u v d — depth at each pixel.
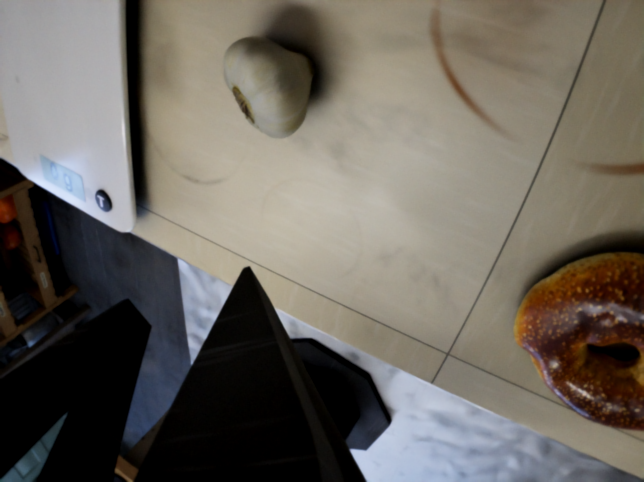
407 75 0.185
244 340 0.057
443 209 0.208
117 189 0.296
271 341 0.054
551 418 0.234
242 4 0.204
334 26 0.189
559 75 0.154
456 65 0.173
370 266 0.245
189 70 0.239
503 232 0.198
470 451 0.509
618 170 0.159
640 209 0.161
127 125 0.264
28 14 0.257
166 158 0.283
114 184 0.295
